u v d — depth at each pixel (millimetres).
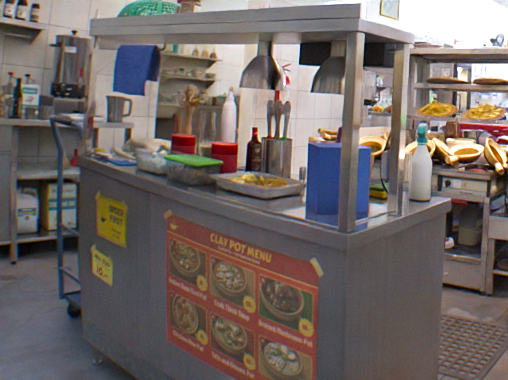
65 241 2803
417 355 1336
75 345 1623
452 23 9038
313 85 1308
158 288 1353
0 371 1287
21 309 1781
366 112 5952
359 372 1077
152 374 1328
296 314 1106
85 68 2970
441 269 1497
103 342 1473
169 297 1322
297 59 5396
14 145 2342
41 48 2954
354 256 1095
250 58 4874
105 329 1473
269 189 1306
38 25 2766
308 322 1088
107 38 1778
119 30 1617
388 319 1208
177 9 1647
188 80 7314
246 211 1213
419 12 7938
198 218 1304
